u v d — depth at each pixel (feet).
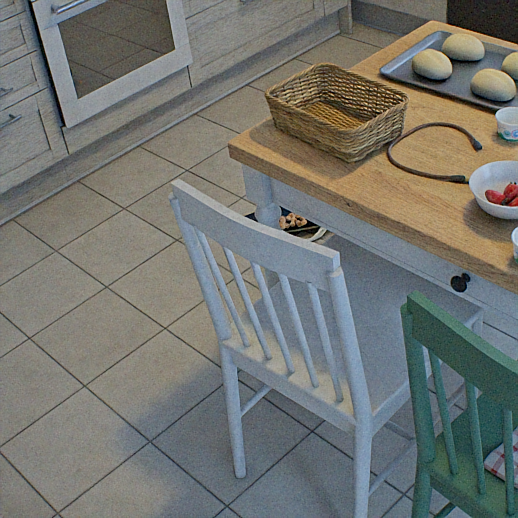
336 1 12.331
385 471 5.832
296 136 5.905
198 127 11.187
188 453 7.025
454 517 6.236
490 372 3.664
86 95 9.717
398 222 5.062
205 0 10.577
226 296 5.435
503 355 3.610
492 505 4.598
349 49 12.468
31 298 8.847
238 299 8.448
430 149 5.618
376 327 5.801
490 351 3.638
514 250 4.616
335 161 5.638
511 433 3.934
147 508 6.639
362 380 4.911
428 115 5.960
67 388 7.769
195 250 5.288
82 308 8.625
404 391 5.490
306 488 6.614
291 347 5.752
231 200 9.791
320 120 5.504
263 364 5.664
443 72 6.263
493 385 3.691
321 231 9.002
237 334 5.913
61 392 7.738
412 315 4.016
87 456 7.120
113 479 6.900
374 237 5.519
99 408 7.532
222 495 6.657
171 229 9.494
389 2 12.182
